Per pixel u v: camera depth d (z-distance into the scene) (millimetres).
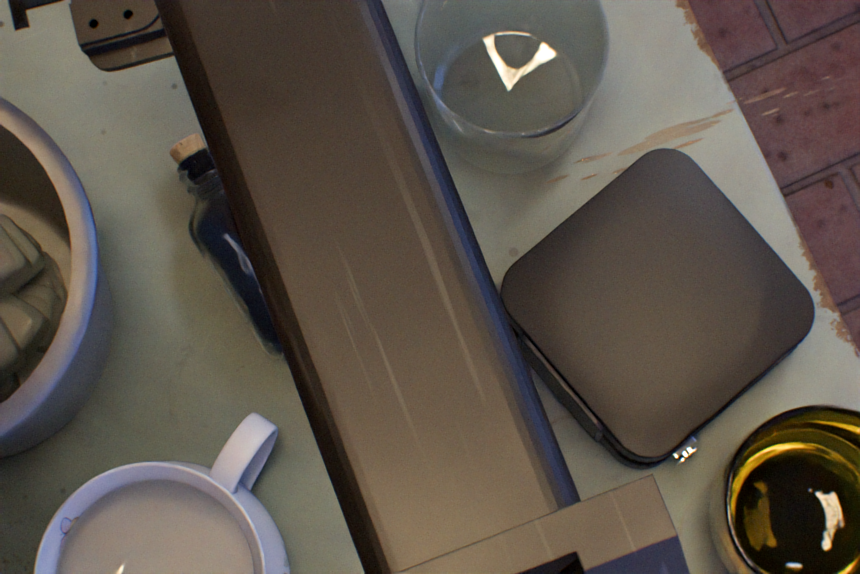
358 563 968
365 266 534
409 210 537
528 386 527
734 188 992
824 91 1880
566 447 974
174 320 988
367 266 534
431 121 1000
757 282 931
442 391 525
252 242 540
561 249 936
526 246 989
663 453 923
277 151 543
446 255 533
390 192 539
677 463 957
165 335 987
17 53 1009
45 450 979
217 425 980
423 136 544
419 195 538
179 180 998
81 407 979
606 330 929
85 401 978
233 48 551
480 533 515
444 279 532
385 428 523
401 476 520
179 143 973
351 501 521
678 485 971
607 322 929
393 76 547
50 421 935
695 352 926
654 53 1003
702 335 927
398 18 1008
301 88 547
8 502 976
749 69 1888
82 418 981
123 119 1003
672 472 972
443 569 509
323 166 541
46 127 1003
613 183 942
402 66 551
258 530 909
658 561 510
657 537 508
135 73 1007
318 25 551
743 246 934
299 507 973
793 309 931
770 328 929
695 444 973
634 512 509
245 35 552
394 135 542
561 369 929
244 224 542
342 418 524
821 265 1856
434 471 519
